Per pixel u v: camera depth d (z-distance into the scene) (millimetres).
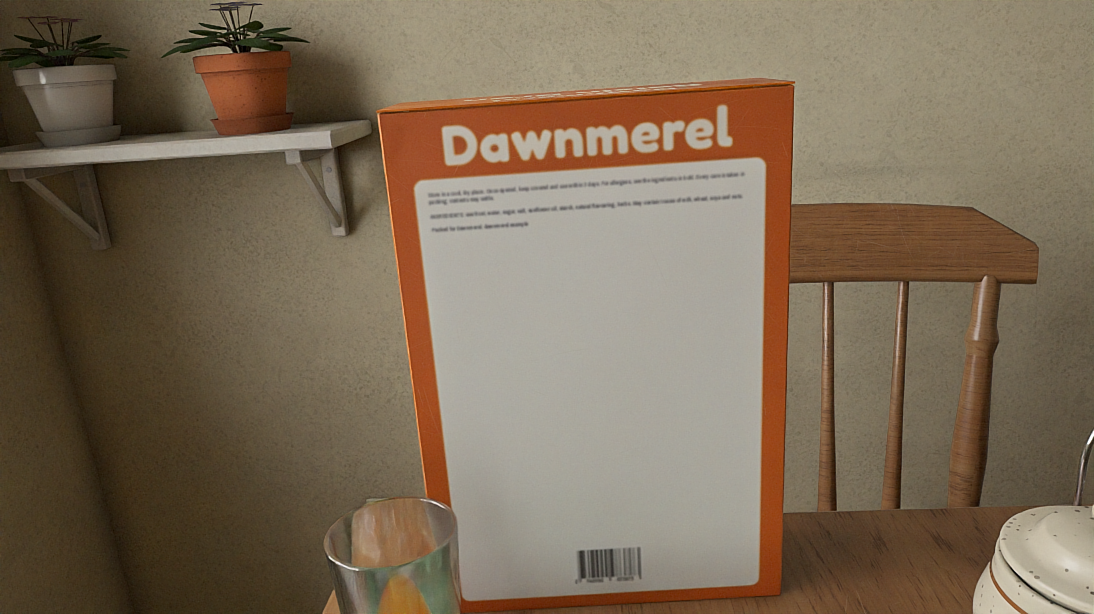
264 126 943
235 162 1085
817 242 817
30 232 1125
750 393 410
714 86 368
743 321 398
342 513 1246
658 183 377
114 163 1094
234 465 1230
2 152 929
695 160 374
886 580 454
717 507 430
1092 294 1078
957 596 437
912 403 1140
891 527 502
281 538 1266
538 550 438
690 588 446
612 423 415
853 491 1188
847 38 996
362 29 1023
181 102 1064
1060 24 978
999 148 1027
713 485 426
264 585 1296
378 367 1167
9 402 1070
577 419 414
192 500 1253
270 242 1117
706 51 1009
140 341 1174
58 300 1161
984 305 791
